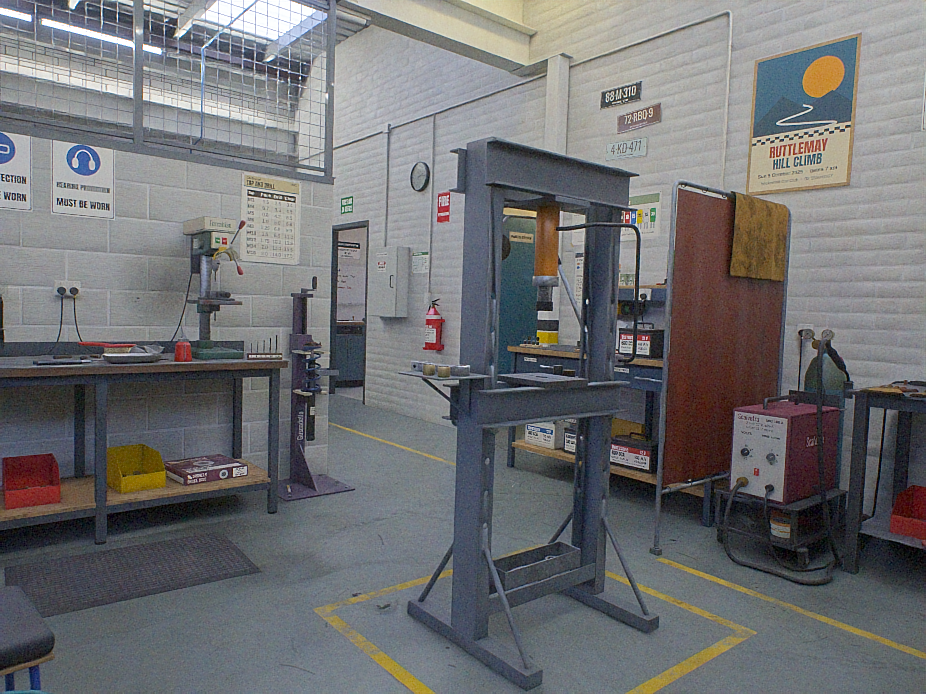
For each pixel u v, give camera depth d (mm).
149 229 3721
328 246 4427
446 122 6458
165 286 3794
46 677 2011
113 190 3590
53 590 2580
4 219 3296
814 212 3804
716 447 3519
